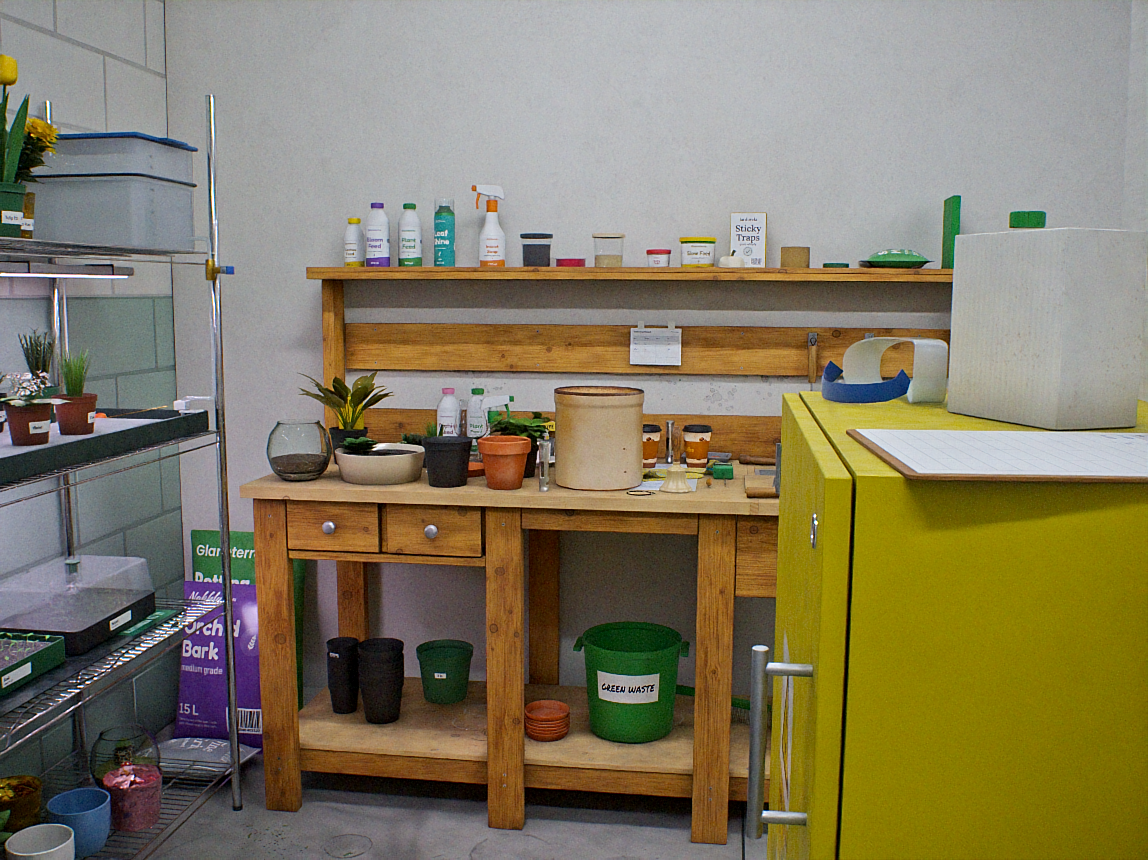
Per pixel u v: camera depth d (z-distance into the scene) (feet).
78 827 7.497
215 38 10.686
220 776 8.969
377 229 10.184
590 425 8.670
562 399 8.772
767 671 2.448
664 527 8.540
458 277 9.981
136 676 10.544
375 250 10.208
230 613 9.093
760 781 2.481
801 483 2.980
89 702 9.742
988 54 9.734
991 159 9.847
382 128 10.574
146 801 8.001
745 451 10.417
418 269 10.022
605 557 10.818
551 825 9.134
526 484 9.042
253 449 11.181
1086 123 9.693
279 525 8.979
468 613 11.088
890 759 2.310
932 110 9.863
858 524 2.255
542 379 10.676
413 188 10.608
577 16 10.187
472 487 8.887
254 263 10.926
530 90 10.335
